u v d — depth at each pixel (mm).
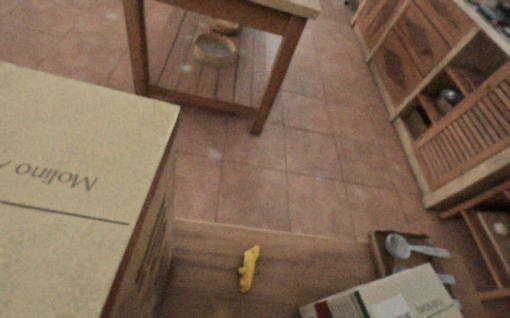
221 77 1671
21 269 76
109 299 81
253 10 1130
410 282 242
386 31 2495
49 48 1702
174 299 314
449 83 1896
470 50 1688
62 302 74
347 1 3573
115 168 102
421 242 454
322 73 2410
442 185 1639
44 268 78
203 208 1334
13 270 76
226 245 369
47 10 1917
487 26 1489
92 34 1892
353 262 405
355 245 423
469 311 407
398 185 1806
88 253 83
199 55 1679
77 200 92
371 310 217
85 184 96
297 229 1404
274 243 389
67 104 114
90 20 1980
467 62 1758
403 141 2072
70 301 75
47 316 72
